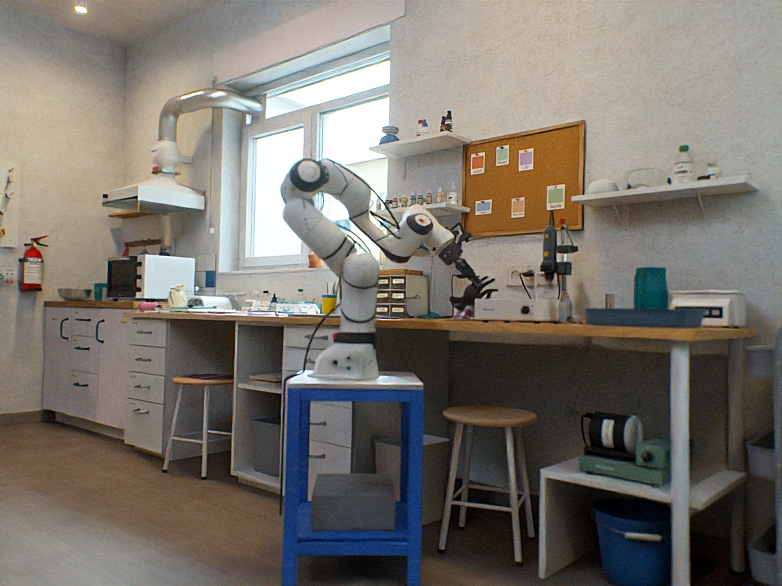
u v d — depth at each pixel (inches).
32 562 79.94
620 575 74.79
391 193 124.41
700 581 78.07
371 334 78.87
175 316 127.65
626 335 67.82
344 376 76.73
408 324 87.17
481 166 110.41
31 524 93.65
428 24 120.01
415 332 106.02
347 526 74.49
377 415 98.99
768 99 83.22
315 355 100.59
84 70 186.64
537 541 89.80
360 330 78.28
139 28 182.31
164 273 154.51
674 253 89.80
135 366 139.56
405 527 76.24
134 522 94.73
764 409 82.13
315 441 99.83
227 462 132.13
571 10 101.37
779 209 81.89
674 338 64.71
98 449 142.72
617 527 74.39
